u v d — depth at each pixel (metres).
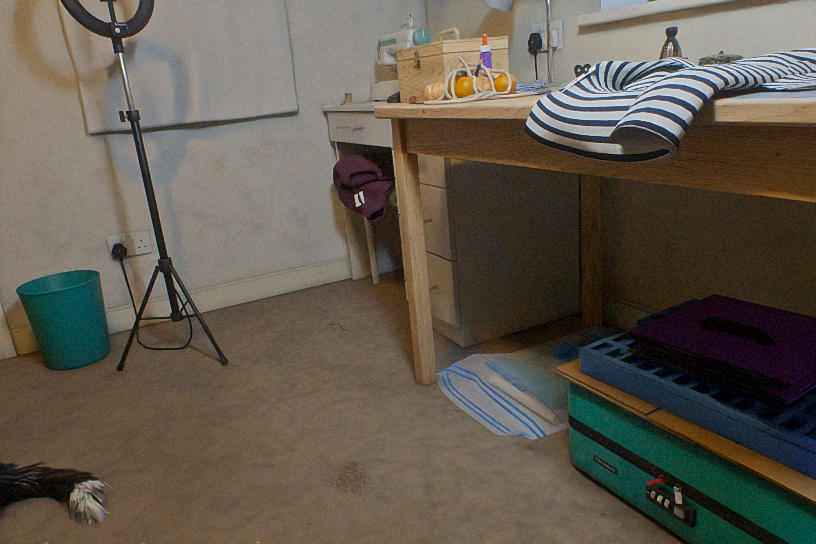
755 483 0.904
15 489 1.348
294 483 1.333
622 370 1.117
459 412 1.552
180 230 2.375
